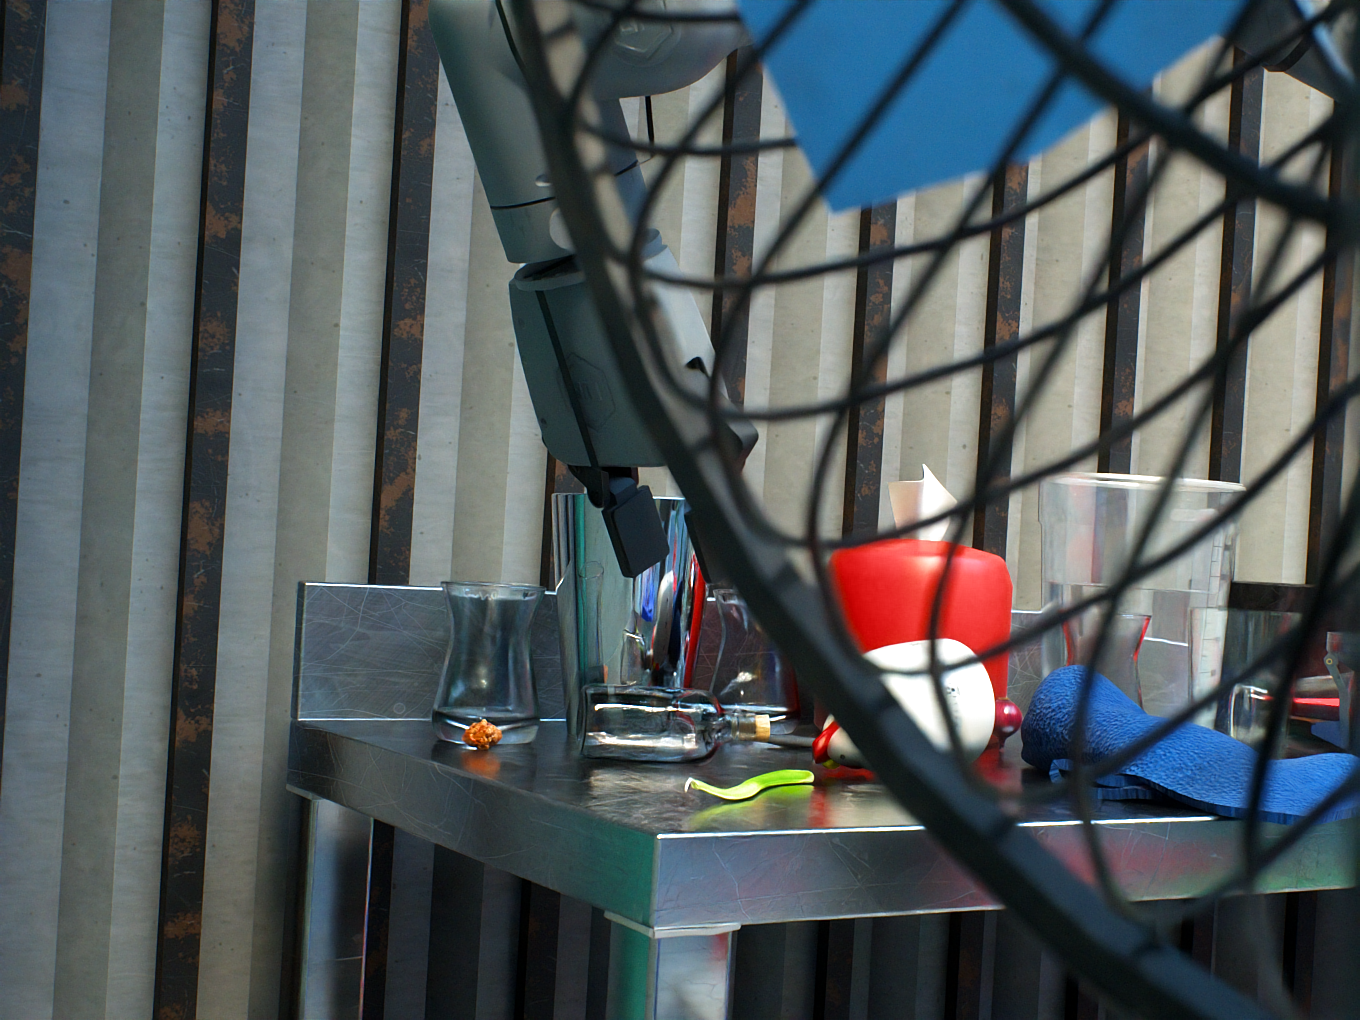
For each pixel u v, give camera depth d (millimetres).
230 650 1291
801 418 282
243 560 1294
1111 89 179
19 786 1225
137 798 1235
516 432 1361
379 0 1301
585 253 285
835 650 258
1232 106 1696
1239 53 1692
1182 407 1684
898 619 1281
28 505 1223
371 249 1303
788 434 1494
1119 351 1624
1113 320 1626
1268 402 1754
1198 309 1687
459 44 950
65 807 1240
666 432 274
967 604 1287
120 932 1233
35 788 1230
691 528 1032
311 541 1297
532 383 1045
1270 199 170
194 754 1239
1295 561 1756
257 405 1295
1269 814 998
